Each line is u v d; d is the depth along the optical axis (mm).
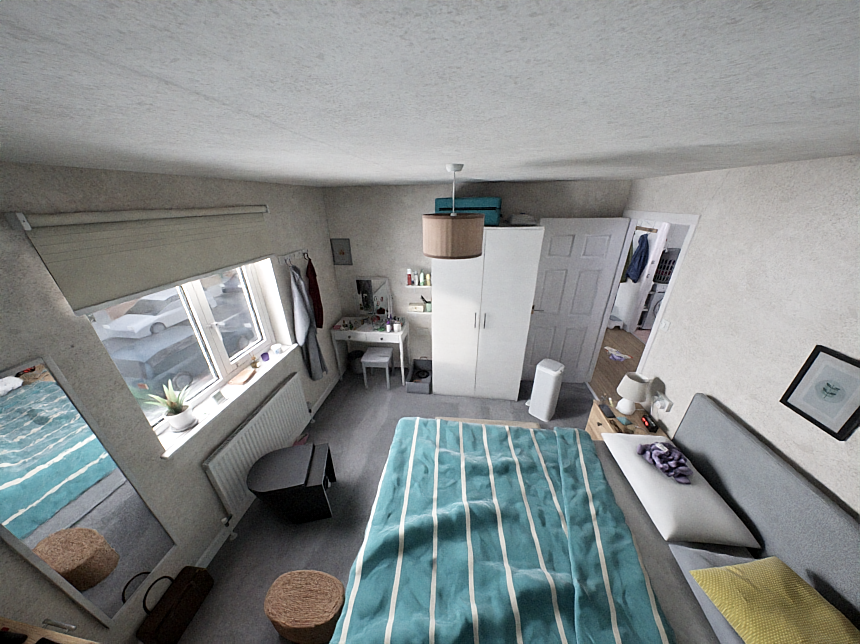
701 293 1767
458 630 1027
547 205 2753
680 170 1696
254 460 2054
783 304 1305
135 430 1337
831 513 1039
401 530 1337
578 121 587
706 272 1736
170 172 1361
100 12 227
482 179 2273
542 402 2796
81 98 406
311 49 293
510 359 2897
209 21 243
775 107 501
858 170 1062
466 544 1324
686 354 1866
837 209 1121
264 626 1490
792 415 1249
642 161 1254
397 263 3220
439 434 1959
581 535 1324
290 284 2508
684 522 1308
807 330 1207
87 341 1149
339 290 3473
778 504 1205
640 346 4246
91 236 1136
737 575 1022
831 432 1096
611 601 1101
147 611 1392
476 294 2648
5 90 369
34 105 427
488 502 1493
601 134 710
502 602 1115
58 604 1084
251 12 233
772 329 1348
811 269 1202
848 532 986
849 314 1074
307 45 285
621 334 4628
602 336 3169
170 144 735
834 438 1102
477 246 1343
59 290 1061
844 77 372
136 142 701
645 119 576
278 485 1786
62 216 1024
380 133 667
